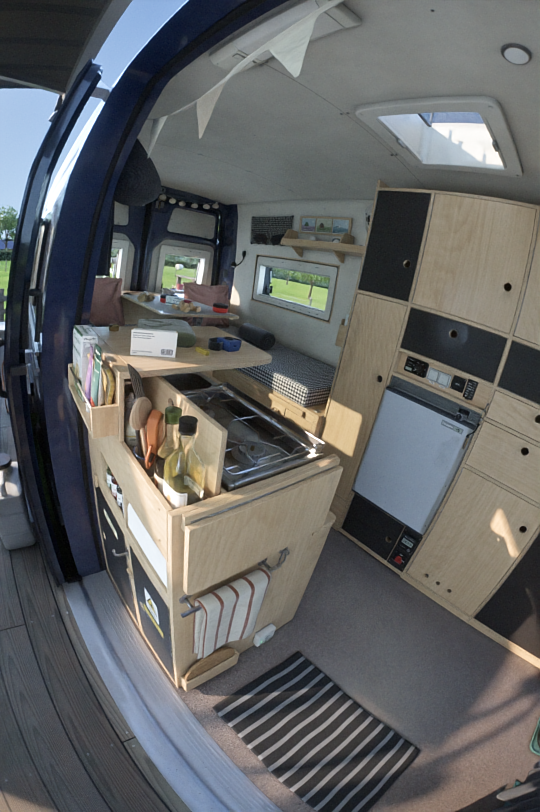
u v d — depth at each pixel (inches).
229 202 106.91
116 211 89.06
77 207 26.61
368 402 60.30
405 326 52.93
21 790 11.06
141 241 99.11
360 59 20.90
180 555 21.95
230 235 114.46
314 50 20.72
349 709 31.88
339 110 33.39
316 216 84.85
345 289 85.35
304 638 43.22
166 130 45.78
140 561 28.33
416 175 48.77
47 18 15.97
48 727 20.47
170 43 17.83
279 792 20.21
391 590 54.49
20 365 27.92
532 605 37.91
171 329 33.91
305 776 22.36
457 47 14.64
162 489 23.46
